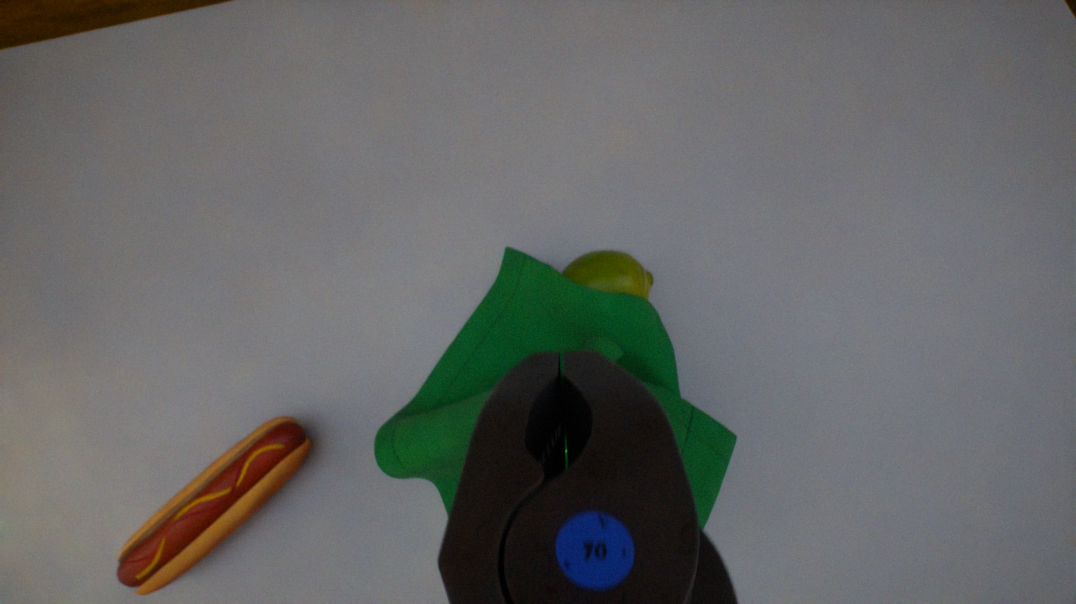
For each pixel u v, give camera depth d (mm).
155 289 368
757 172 353
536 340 329
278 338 349
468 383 325
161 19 444
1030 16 370
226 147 399
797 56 377
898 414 301
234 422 335
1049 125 345
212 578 308
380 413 328
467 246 357
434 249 358
